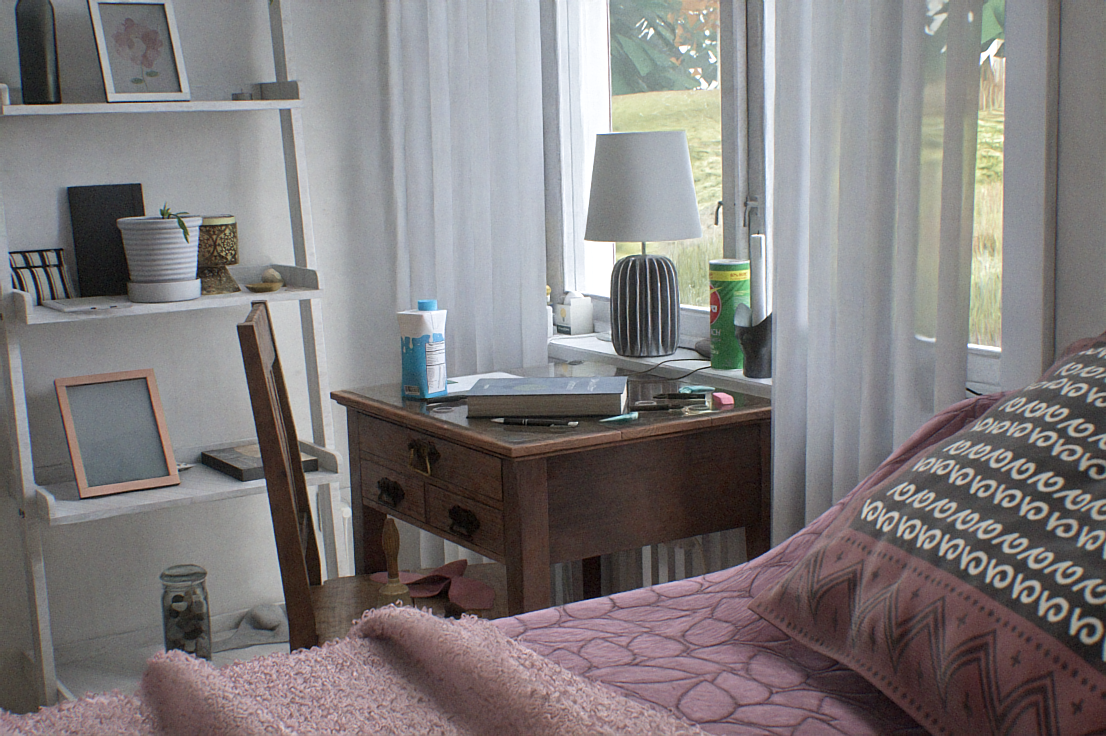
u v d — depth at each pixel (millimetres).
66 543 3052
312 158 3221
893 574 1351
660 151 2761
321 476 3002
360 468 2663
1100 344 1492
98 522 3079
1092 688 1114
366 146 3279
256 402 2291
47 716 1392
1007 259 2143
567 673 1471
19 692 3038
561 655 1545
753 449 2432
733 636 1570
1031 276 2111
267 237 3191
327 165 3240
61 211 2977
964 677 1214
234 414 3197
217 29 3091
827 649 1423
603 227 2788
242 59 3123
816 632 1451
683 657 1528
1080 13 2021
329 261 3266
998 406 1462
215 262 2973
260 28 3135
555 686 1325
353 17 3233
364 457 2645
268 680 1466
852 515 1464
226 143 3125
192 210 3105
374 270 3320
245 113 3139
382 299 3337
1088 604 1159
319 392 3082
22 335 2965
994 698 1186
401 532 3423
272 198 3187
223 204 3136
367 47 3256
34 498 2806
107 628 3112
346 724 1363
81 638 3088
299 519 2541
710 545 2705
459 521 2373
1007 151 2124
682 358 2818
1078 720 1109
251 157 3155
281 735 1212
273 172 3182
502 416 2375
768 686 1445
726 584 1706
